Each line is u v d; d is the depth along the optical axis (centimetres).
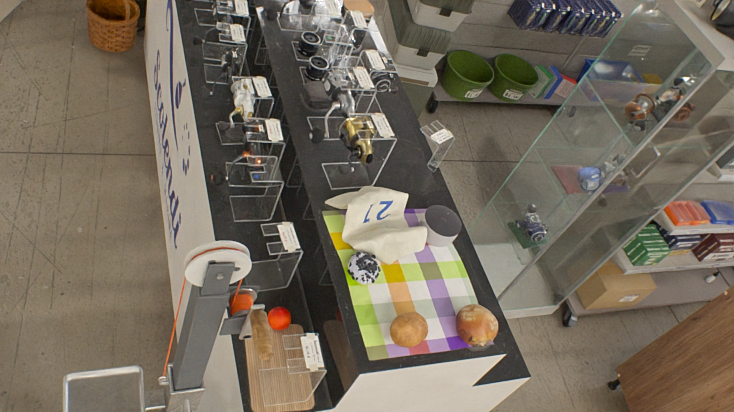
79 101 285.1
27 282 225.3
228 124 173.3
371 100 167.8
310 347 134.8
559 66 406.4
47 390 205.2
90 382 103.1
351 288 146.0
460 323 146.2
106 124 281.9
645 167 202.6
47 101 279.1
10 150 257.1
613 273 285.7
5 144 258.1
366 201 154.2
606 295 281.9
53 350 213.6
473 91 354.4
